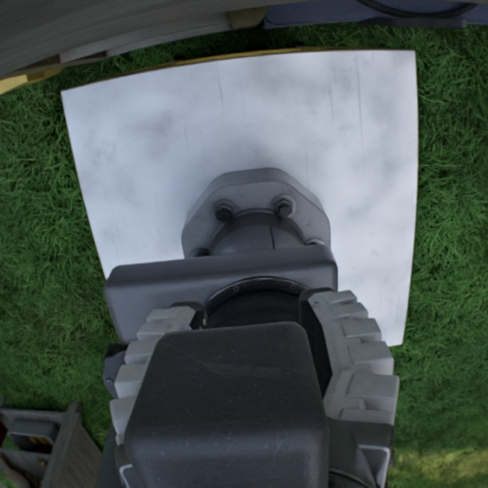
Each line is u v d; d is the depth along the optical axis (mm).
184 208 467
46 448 1797
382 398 87
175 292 297
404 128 427
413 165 446
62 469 1413
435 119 1233
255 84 407
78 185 1337
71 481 1489
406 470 2122
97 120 420
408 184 456
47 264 1407
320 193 461
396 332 552
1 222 1372
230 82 406
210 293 297
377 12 913
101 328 1573
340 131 429
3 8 125
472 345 1652
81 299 1486
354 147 437
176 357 53
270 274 293
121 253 491
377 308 532
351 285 514
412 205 467
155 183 453
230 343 55
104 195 458
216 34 1109
